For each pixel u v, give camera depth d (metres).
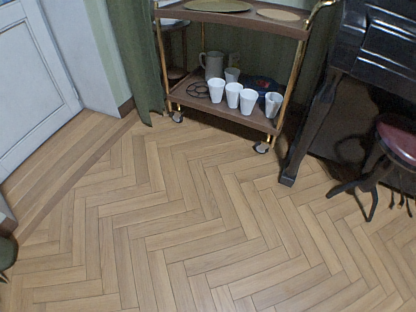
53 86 1.156
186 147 1.172
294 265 0.759
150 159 1.122
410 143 0.534
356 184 0.813
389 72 0.428
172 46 1.443
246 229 0.869
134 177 1.048
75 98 1.334
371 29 0.387
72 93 1.294
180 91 1.180
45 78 1.082
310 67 1.081
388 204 0.899
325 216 0.887
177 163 1.102
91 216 0.906
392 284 0.651
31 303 0.630
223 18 0.676
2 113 0.910
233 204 0.947
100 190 0.998
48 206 0.931
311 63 1.061
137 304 0.675
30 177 1.047
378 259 0.730
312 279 0.716
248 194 0.979
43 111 1.157
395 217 0.848
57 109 1.246
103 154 1.152
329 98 0.604
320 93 0.616
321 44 0.956
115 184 1.022
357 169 0.965
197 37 1.297
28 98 1.029
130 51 0.894
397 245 0.757
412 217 0.836
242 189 0.997
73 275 0.728
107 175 1.057
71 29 0.916
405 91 0.431
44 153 1.168
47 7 0.848
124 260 0.784
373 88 0.667
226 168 1.077
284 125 1.282
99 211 0.924
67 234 0.843
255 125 0.976
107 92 1.200
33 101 1.067
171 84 1.602
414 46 0.350
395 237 0.783
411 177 0.801
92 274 0.738
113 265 0.768
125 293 0.699
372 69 0.451
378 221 0.846
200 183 1.023
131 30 0.921
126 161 1.116
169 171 1.070
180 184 1.020
